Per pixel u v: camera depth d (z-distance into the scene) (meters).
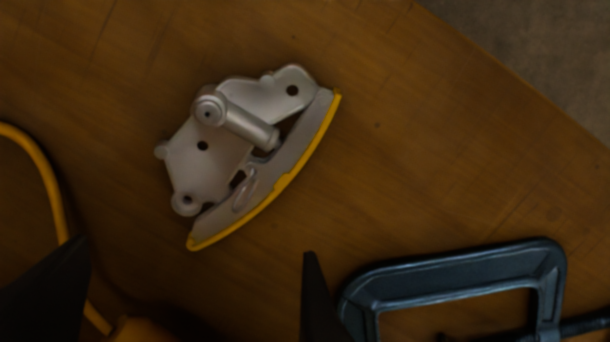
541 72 1.090
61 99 0.209
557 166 0.220
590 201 0.229
